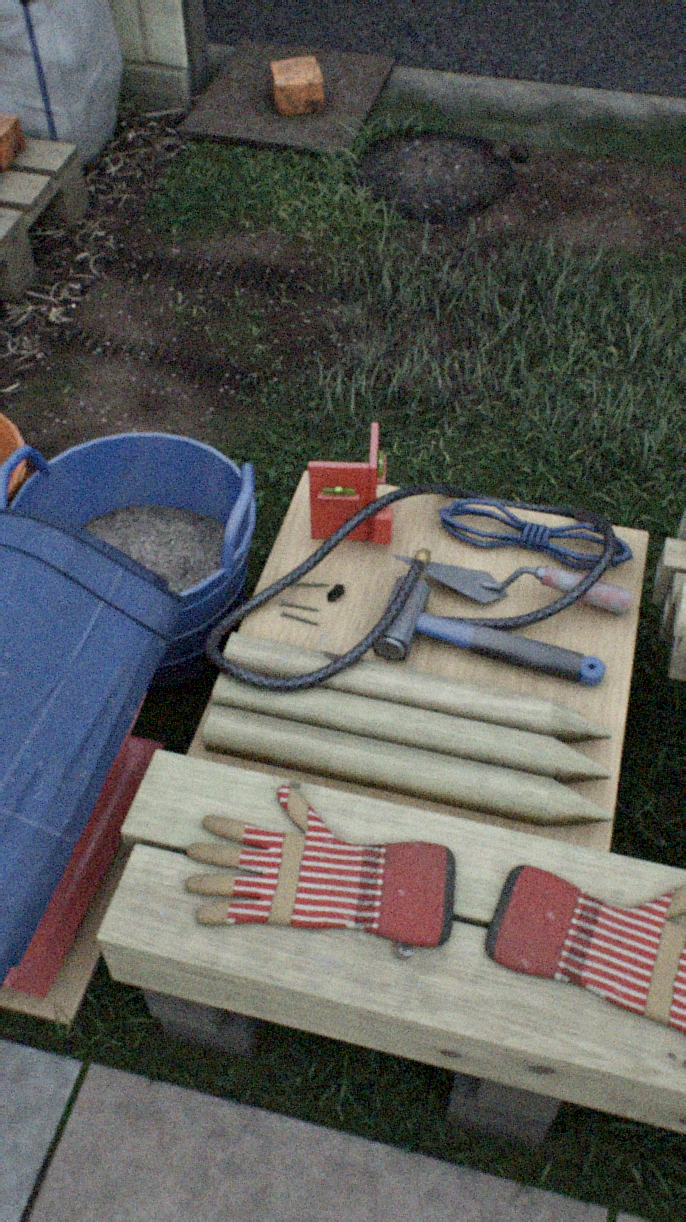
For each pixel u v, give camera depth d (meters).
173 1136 1.185
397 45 2.822
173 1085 1.218
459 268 2.131
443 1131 1.189
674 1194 1.152
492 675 1.328
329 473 1.379
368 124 2.572
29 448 1.450
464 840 1.098
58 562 1.187
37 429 1.905
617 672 1.331
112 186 2.404
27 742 1.074
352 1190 1.152
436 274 2.183
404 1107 1.198
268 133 2.506
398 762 1.207
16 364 2.015
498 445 1.877
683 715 1.526
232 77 2.675
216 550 1.556
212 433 1.897
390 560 1.447
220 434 1.895
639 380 1.909
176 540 1.565
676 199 2.362
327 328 2.086
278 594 1.410
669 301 2.081
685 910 1.044
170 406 1.945
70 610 1.165
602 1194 1.153
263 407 1.943
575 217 2.322
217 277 2.189
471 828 1.106
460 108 2.617
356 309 2.121
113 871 1.366
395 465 1.846
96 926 1.321
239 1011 1.086
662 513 1.774
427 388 1.976
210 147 2.501
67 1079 1.224
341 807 1.122
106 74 2.360
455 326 2.087
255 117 2.552
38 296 2.148
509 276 2.189
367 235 2.269
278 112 2.548
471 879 1.072
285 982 1.008
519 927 1.029
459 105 2.626
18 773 1.054
